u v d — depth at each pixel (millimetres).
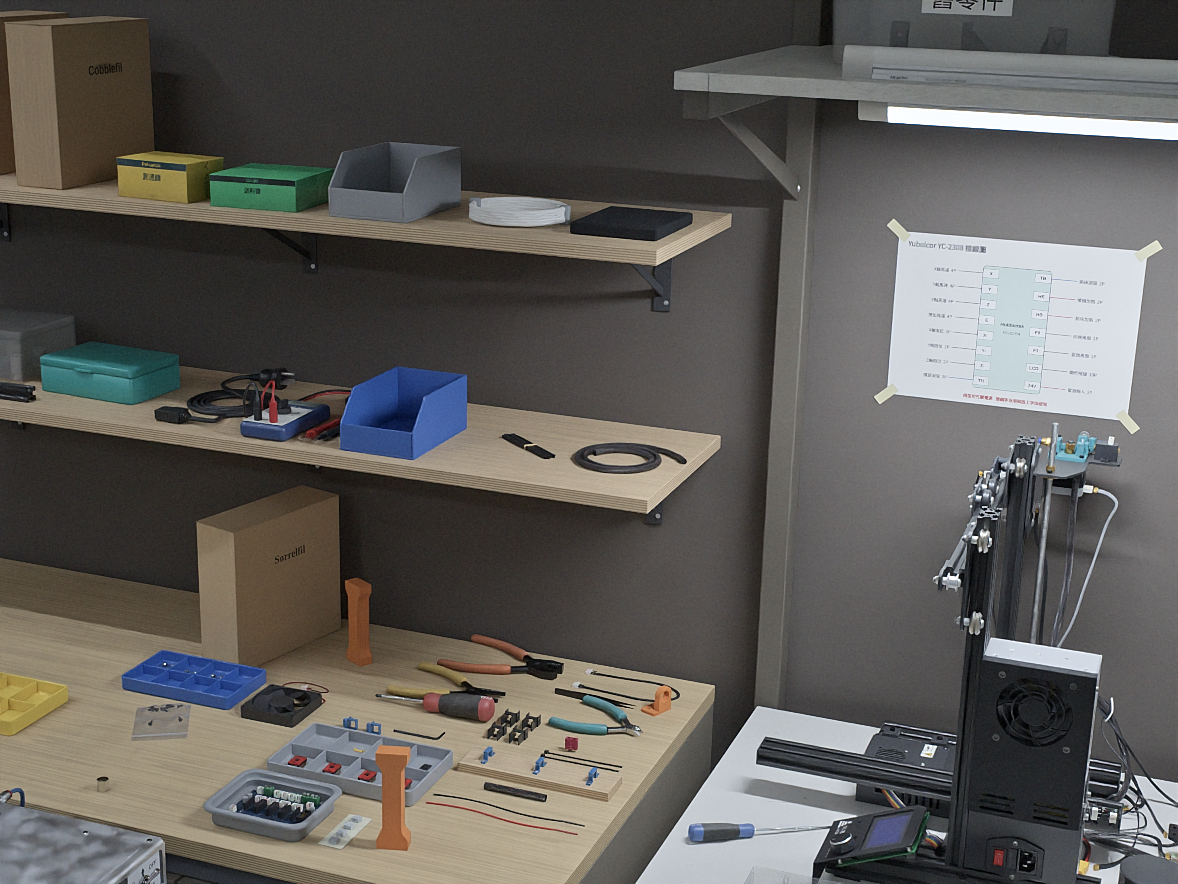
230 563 2387
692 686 2431
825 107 2178
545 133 2321
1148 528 2173
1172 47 2017
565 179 2328
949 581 1778
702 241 2151
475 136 2358
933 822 2080
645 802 2185
